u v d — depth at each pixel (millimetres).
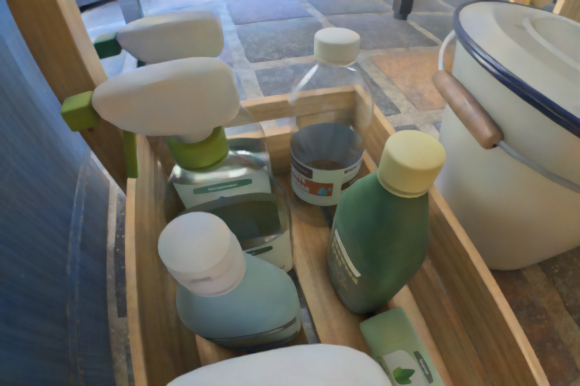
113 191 435
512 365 179
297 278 357
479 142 211
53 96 305
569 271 352
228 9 894
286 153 403
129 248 216
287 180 434
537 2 1143
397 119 545
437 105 574
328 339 301
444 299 270
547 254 284
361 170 396
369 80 621
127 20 642
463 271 228
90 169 380
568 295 330
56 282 239
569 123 153
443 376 271
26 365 156
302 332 305
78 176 341
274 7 896
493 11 239
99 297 310
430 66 672
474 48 197
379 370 97
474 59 203
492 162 236
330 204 338
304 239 377
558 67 173
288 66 651
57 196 283
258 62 666
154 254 257
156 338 199
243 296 151
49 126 290
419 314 316
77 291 270
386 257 202
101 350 269
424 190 176
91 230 342
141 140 299
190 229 124
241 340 217
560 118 156
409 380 233
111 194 431
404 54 704
